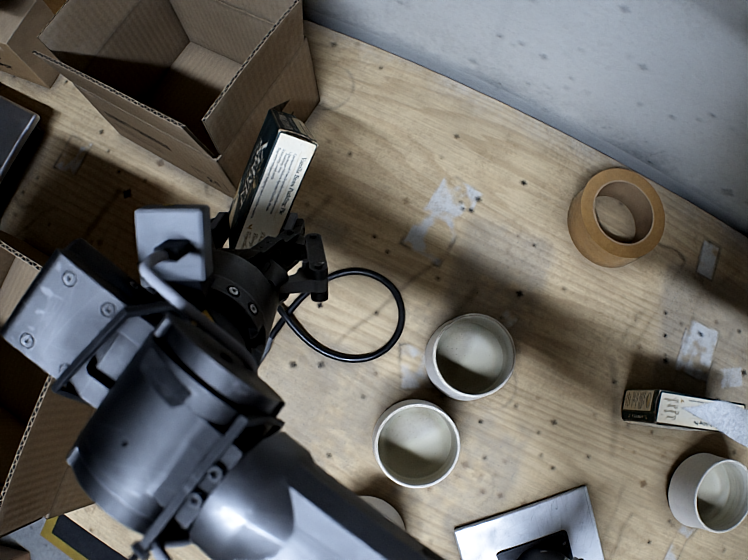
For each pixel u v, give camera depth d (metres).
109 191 0.640
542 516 0.556
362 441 0.583
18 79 0.677
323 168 0.643
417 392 0.593
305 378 0.596
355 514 0.179
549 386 0.593
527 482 0.573
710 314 0.607
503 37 0.568
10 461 0.461
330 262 0.621
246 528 0.169
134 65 0.601
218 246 0.437
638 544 0.556
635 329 0.605
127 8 0.534
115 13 0.523
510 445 0.581
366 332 0.606
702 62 0.443
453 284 0.616
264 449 0.184
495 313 0.609
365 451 0.581
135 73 0.612
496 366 0.582
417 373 0.597
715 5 0.376
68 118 0.662
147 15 0.570
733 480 0.537
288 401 0.591
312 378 0.596
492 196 0.636
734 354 0.597
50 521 1.374
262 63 0.466
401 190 0.637
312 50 0.675
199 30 0.631
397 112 0.657
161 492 0.176
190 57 0.671
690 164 0.593
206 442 0.179
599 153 0.647
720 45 0.412
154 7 0.572
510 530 0.553
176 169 0.644
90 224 0.632
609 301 0.611
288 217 0.447
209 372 0.186
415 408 0.572
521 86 0.636
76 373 0.223
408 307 0.611
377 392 0.593
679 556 0.551
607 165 0.644
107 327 0.219
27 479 0.346
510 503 0.568
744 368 0.594
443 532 0.563
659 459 0.575
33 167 0.648
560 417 0.586
